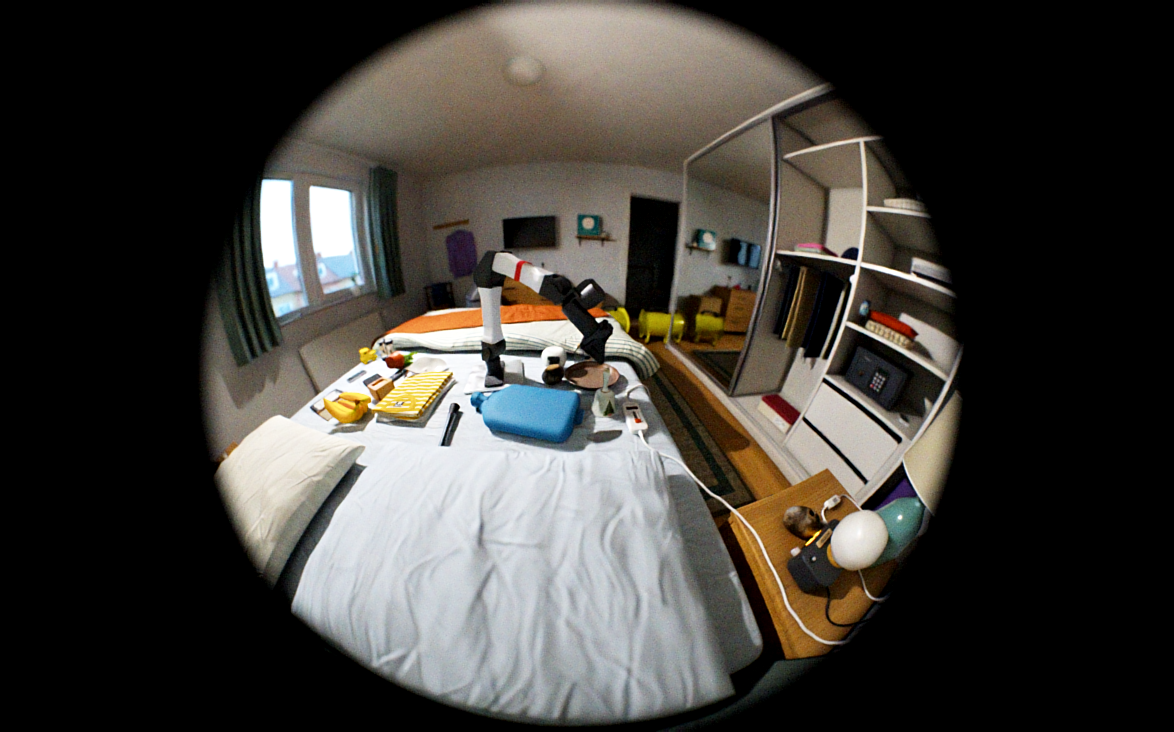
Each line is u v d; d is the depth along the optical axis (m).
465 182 2.205
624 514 0.259
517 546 0.204
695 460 1.088
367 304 1.641
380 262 1.613
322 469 0.269
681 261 2.040
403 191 1.772
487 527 0.220
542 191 2.405
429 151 1.392
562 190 2.418
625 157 2.023
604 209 2.582
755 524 0.322
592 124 1.351
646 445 0.510
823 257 0.653
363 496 0.228
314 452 0.280
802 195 0.764
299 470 0.225
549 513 0.248
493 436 0.540
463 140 1.379
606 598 0.160
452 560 0.173
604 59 0.545
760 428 1.159
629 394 0.727
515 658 0.098
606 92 0.885
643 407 0.663
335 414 0.467
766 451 1.072
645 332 2.632
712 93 0.668
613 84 0.787
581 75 0.706
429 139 1.182
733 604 0.183
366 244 1.503
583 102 1.021
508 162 2.092
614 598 0.160
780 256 0.989
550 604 0.152
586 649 0.113
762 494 0.831
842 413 0.626
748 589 0.250
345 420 0.477
